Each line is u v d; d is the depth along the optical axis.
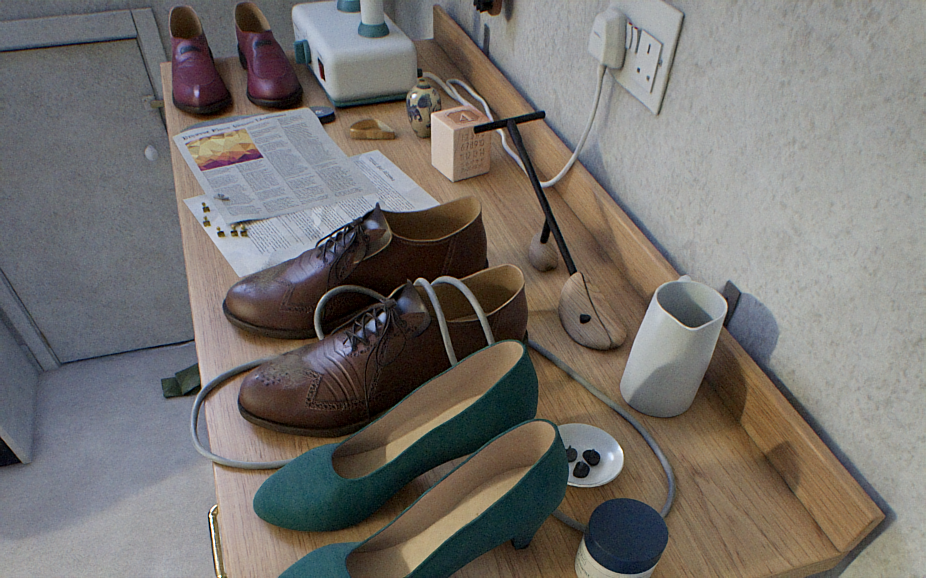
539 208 0.813
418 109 0.872
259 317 0.635
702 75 0.570
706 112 0.577
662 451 0.572
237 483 0.545
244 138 0.891
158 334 1.903
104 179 1.522
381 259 0.633
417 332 0.549
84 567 1.498
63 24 1.258
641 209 0.714
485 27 0.980
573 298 0.661
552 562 0.509
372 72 0.929
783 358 0.565
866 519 0.485
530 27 0.849
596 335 0.649
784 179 0.513
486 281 0.600
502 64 0.961
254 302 0.631
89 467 1.670
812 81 0.464
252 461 0.560
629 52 0.652
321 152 0.882
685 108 0.602
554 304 0.699
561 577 0.501
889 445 0.482
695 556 0.515
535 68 0.866
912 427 0.459
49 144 1.429
